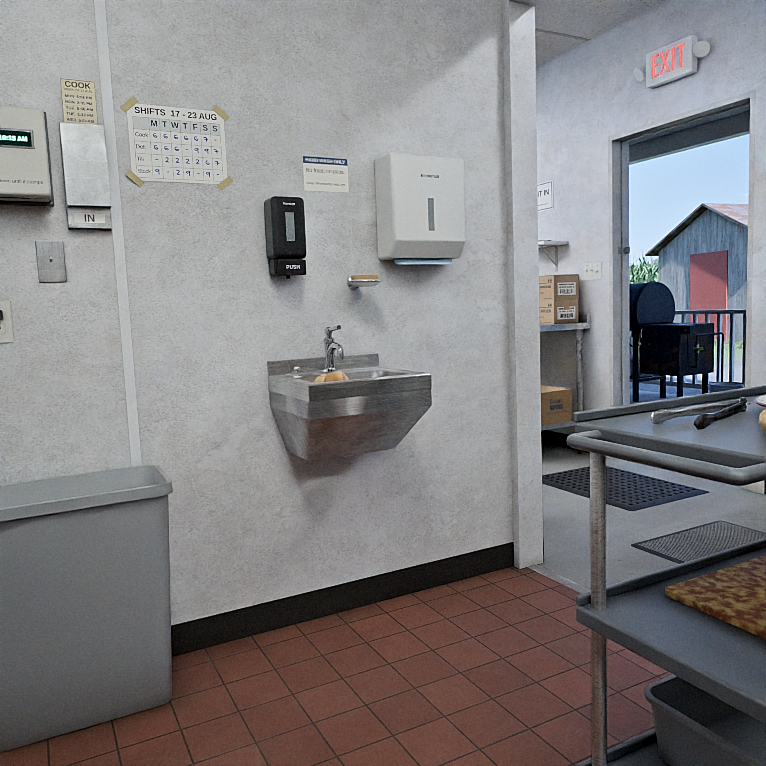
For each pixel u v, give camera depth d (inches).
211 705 72.29
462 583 101.23
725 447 37.49
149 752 64.91
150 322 78.90
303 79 85.26
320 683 75.69
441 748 63.77
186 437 81.84
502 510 105.38
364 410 76.92
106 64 74.54
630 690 71.94
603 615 46.88
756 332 138.30
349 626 88.99
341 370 89.27
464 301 99.12
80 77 73.59
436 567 100.19
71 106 72.59
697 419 42.38
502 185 100.72
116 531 68.19
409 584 98.20
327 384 74.46
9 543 63.76
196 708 71.85
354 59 88.25
